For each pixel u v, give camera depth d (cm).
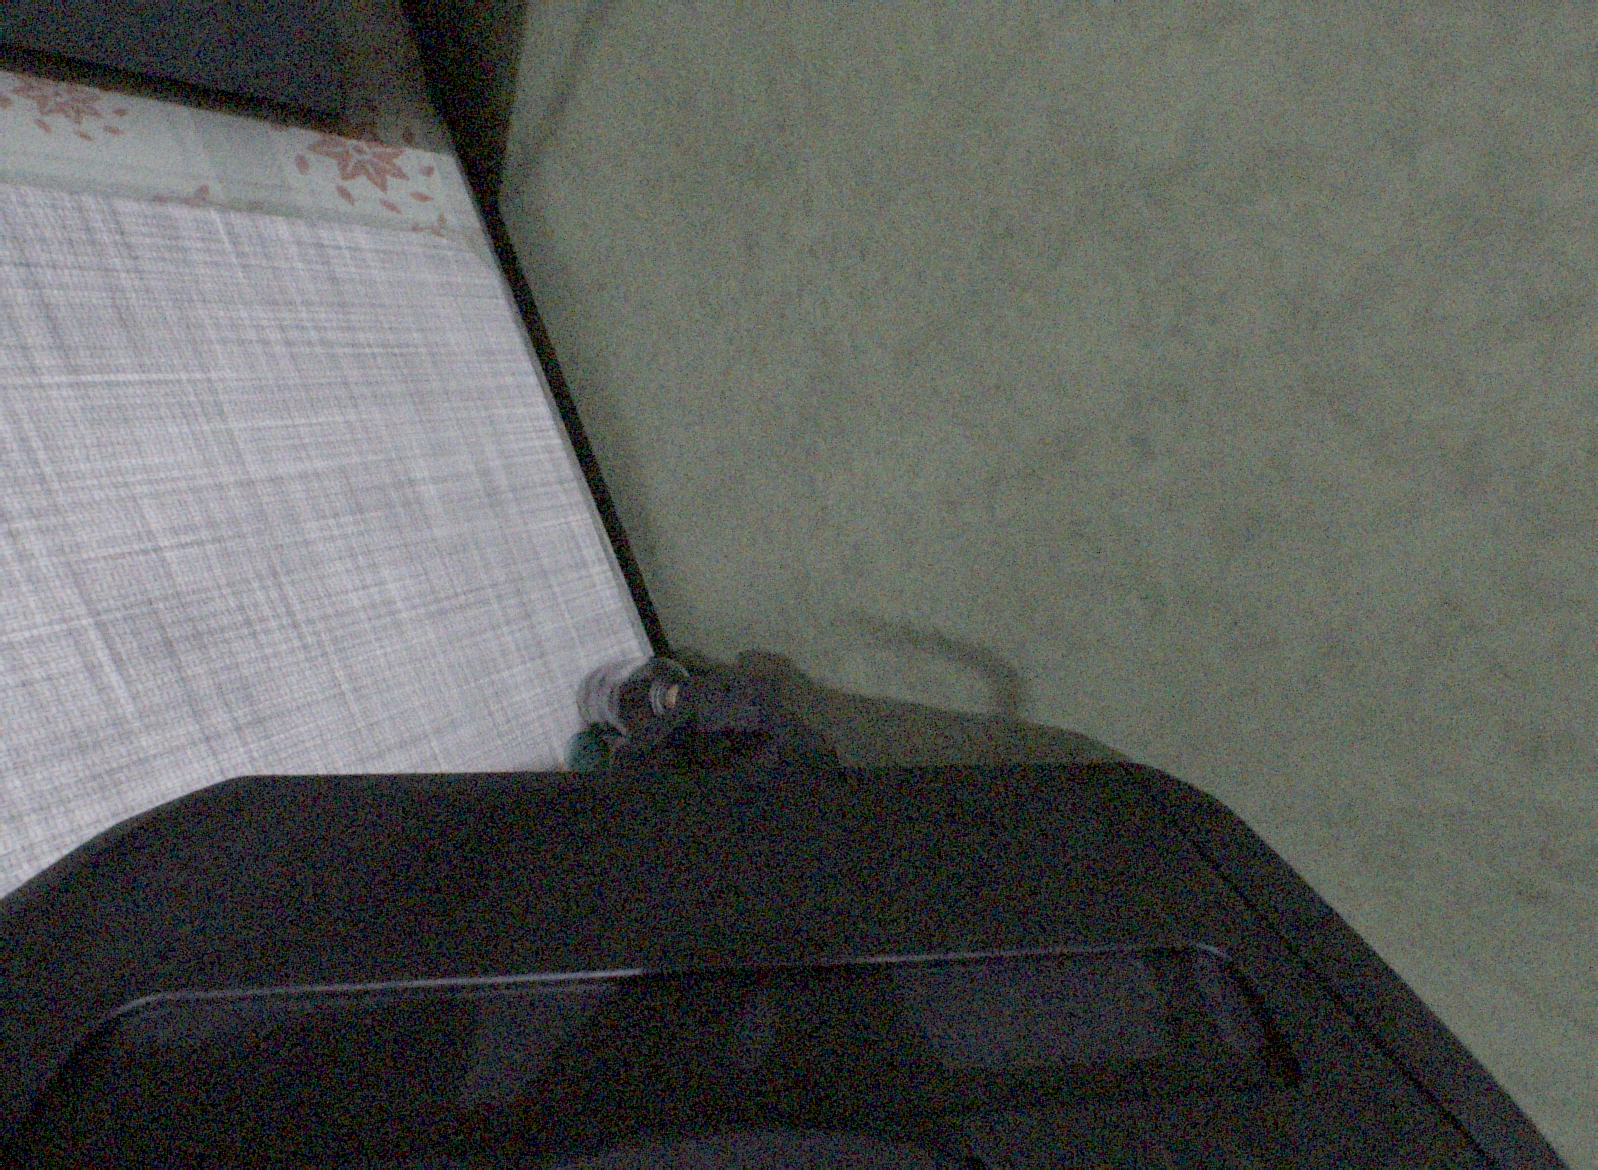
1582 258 6.5
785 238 15.7
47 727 16.5
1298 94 7.7
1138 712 12.4
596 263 24.4
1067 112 9.8
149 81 20.3
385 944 6.5
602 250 23.6
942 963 6.8
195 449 19.4
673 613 30.9
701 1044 6.0
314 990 6.1
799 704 23.7
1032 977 6.8
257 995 6.0
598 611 27.5
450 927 6.8
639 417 26.1
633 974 6.4
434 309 25.0
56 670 16.7
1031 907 7.5
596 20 18.8
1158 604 11.3
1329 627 9.4
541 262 28.7
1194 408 9.8
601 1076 5.6
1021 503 12.9
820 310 15.6
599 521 28.4
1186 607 10.9
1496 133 6.6
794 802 9.0
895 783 9.6
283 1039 5.8
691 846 8.1
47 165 18.3
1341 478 8.7
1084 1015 6.4
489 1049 5.8
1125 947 7.0
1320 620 9.4
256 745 19.2
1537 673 7.8
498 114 26.8
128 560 18.0
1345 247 7.8
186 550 18.8
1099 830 8.8
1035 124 10.2
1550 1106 9.3
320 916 6.8
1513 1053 9.4
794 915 7.2
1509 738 8.2
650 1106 5.4
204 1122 5.1
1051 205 10.4
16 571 16.5
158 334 19.2
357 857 7.6
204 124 21.1
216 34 19.0
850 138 13.1
